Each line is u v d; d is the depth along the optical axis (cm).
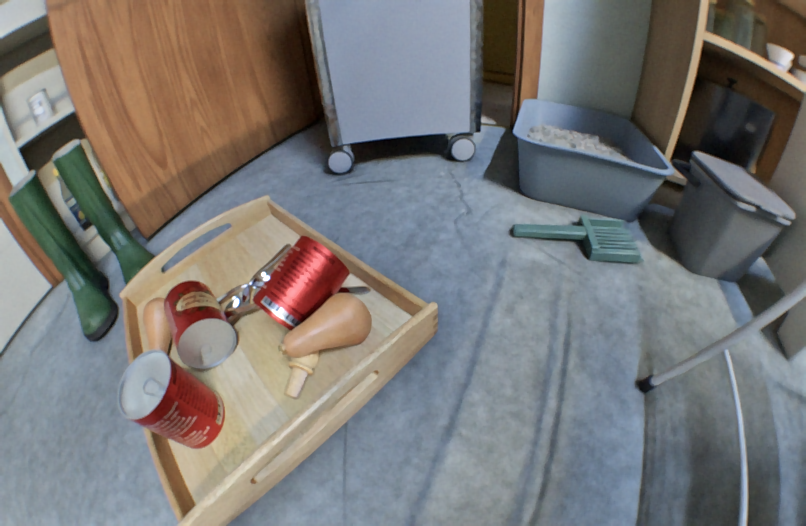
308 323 31.5
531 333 37.9
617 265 46.0
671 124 47.0
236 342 37.2
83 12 22.1
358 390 30.1
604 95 74.4
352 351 36.1
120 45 36.4
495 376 33.9
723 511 14.1
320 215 62.9
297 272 33.3
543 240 52.2
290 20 87.0
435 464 26.6
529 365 34.5
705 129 45.6
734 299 36.3
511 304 41.9
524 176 60.3
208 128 73.7
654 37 50.0
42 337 36.6
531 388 32.1
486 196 64.3
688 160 53.6
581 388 31.1
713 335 32.3
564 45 69.2
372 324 39.1
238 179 85.3
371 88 61.9
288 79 99.2
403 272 48.3
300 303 32.9
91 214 41.1
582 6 58.0
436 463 26.7
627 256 44.6
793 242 26.3
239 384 32.3
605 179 50.7
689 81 37.7
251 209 57.9
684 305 37.6
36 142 35.6
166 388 20.6
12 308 34.6
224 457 24.9
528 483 23.9
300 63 101.9
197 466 23.5
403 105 65.9
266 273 45.9
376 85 61.5
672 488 19.1
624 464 23.1
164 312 35.4
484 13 155.0
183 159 68.5
